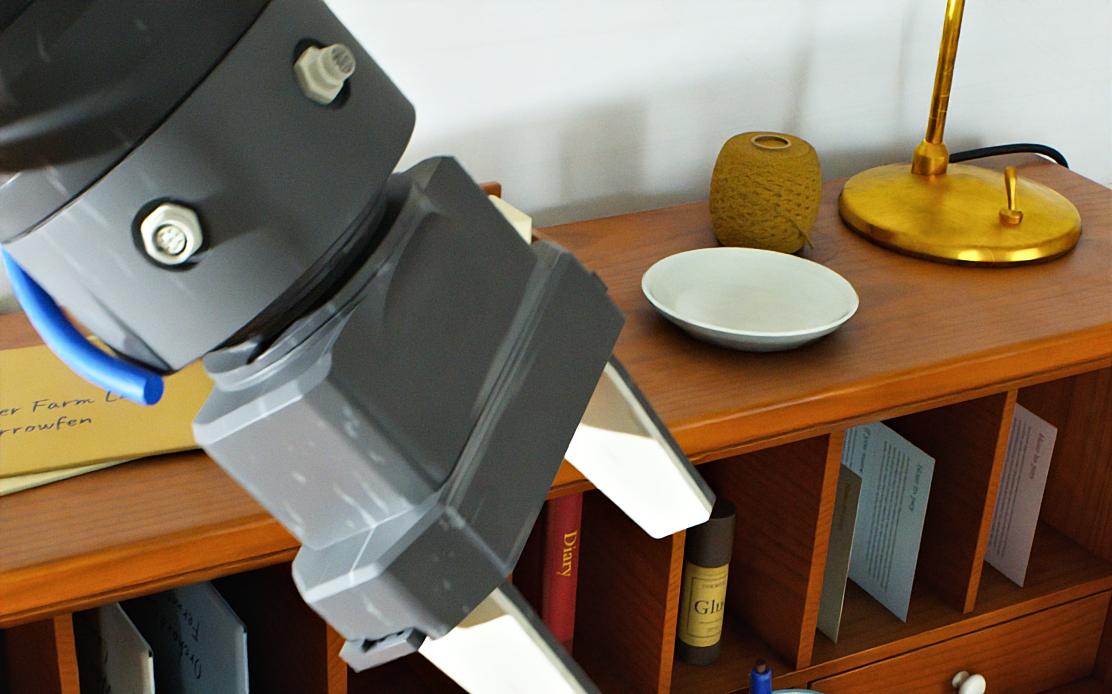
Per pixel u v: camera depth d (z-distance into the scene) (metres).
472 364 0.443
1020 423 1.119
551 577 0.975
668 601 0.989
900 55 1.144
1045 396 1.193
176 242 0.391
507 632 0.452
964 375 0.936
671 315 0.912
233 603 0.984
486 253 0.455
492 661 0.462
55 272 0.407
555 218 1.075
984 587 1.150
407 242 0.425
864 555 1.131
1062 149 1.254
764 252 0.982
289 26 0.396
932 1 1.135
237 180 0.390
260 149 0.391
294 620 0.911
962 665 1.141
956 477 1.097
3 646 0.906
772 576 1.060
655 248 1.021
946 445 1.097
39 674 0.853
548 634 0.457
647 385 0.883
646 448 0.510
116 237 0.393
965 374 0.936
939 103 1.065
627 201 1.095
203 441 0.437
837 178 1.167
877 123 1.161
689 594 1.039
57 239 0.397
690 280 0.971
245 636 0.863
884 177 1.088
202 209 0.391
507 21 0.997
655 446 0.509
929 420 1.105
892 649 1.097
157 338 0.411
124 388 0.419
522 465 0.444
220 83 0.384
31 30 0.372
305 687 0.922
